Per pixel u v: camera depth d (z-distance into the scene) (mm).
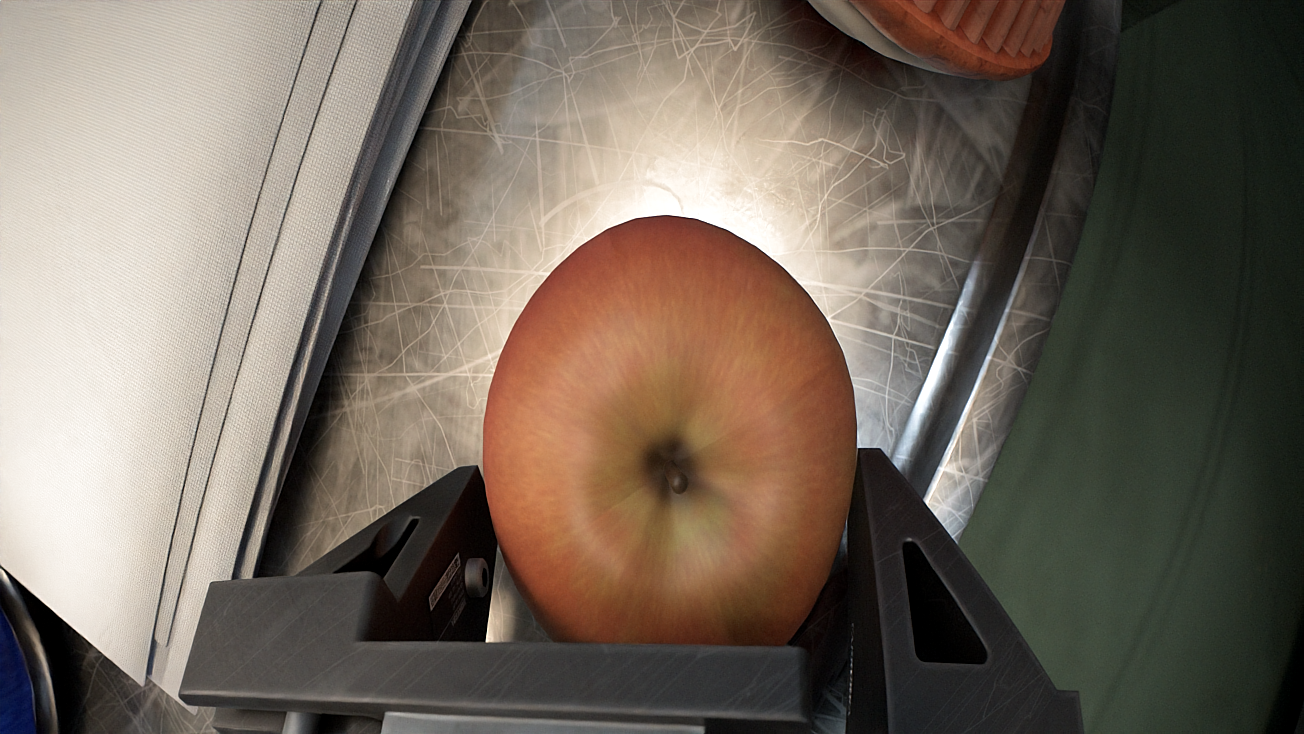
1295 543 486
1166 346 581
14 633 209
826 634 151
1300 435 421
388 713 91
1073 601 754
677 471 93
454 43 142
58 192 148
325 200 132
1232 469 558
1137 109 479
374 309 168
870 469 100
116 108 137
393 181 150
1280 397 443
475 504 132
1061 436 706
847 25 91
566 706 79
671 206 138
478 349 163
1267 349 439
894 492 97
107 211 145
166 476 160
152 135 137
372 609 96
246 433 153
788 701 69
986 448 116
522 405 106
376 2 116
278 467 159
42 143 146
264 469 161
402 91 133
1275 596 543
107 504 168
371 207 153
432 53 137
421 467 176
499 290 157
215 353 148
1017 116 100
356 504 185
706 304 91
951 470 121
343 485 184
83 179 145
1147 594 693
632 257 96
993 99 102
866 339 131
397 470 178
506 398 110
